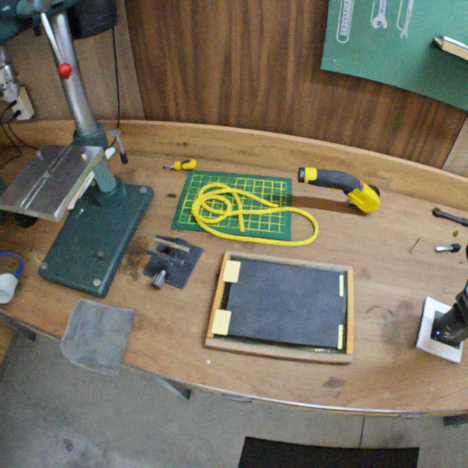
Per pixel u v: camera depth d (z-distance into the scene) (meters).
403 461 1.052
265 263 0.701
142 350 0.611
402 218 0.813
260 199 0.837
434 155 0.746
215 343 0.604
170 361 0.598
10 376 1.306
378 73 0.608
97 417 1.241
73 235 0.748
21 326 1.342
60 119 0.954
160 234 0.789
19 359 1.381
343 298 0.655
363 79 0.647
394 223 0.803
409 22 0.478
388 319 0.638
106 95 0.846
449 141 0.692
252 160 0.921
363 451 1.118
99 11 0.471
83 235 0.747
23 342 1.437
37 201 0.500
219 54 0.688
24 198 0.507
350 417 1.236
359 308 0.659
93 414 1.248
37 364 1.377
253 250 0.757
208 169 0.931
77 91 0.545
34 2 0.272
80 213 0.792
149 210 0.838
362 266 0.724
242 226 0.784
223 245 0.767
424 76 0.568
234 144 0.888
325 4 0.522
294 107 0.767
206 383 0.572
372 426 1.195
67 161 0.564
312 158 0.861
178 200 0.857
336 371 0.577
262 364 0.594
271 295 0.654
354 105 0.712
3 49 0.318
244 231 0.786
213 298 0.684
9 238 0.789
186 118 0.872
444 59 0.512
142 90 0.816
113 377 1.373
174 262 0.671
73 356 0.587
